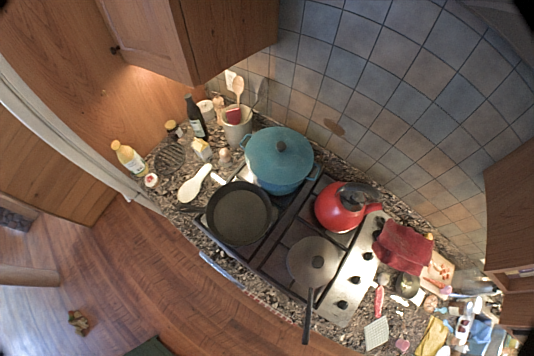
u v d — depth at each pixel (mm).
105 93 442
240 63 606
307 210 686
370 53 315
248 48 377
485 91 160
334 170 756
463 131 260
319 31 348
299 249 501
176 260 1405
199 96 894
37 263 1145
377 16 233
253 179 638
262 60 539
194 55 274
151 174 708
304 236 642
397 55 273
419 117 341
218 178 752
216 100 738
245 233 603
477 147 246
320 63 427
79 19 216
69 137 414
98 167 597
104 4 223
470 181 312
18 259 1070
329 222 565
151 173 713
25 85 185
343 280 563
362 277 563
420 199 521
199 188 708
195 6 199
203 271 1375
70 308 1012
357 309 513
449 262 532
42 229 1376
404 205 594
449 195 404
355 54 343
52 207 942
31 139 599
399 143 445
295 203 699
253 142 628
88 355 796
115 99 503
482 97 174
